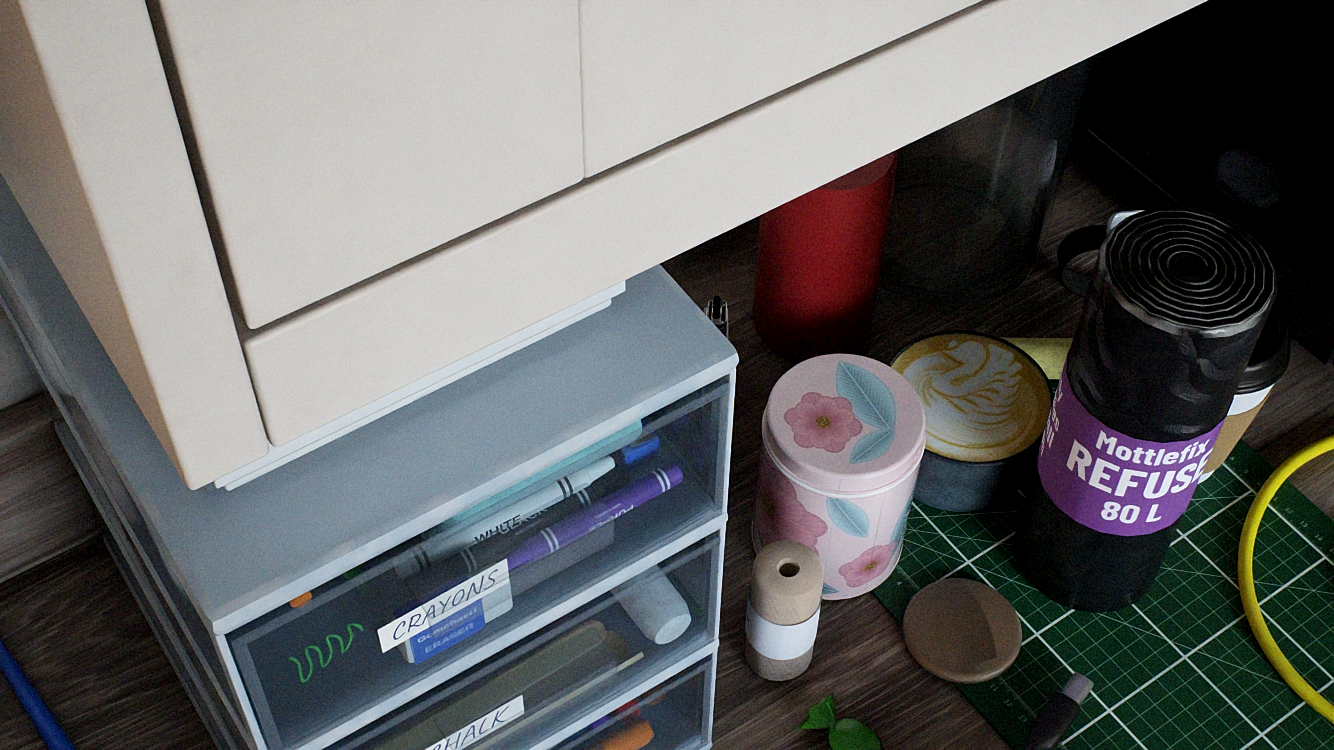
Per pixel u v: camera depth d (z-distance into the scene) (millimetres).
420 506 519
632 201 386
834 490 761
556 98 348
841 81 401
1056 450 763
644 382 550
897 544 820
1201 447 727
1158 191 960
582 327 564
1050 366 902
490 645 595
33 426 780
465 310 378
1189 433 713
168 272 318
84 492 828
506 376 551
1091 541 780
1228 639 817
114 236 305
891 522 792
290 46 299
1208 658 811
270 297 339
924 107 428
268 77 301
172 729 783
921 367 849
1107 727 787
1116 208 1004
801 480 764
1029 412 832
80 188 297
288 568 504
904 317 948
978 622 814
